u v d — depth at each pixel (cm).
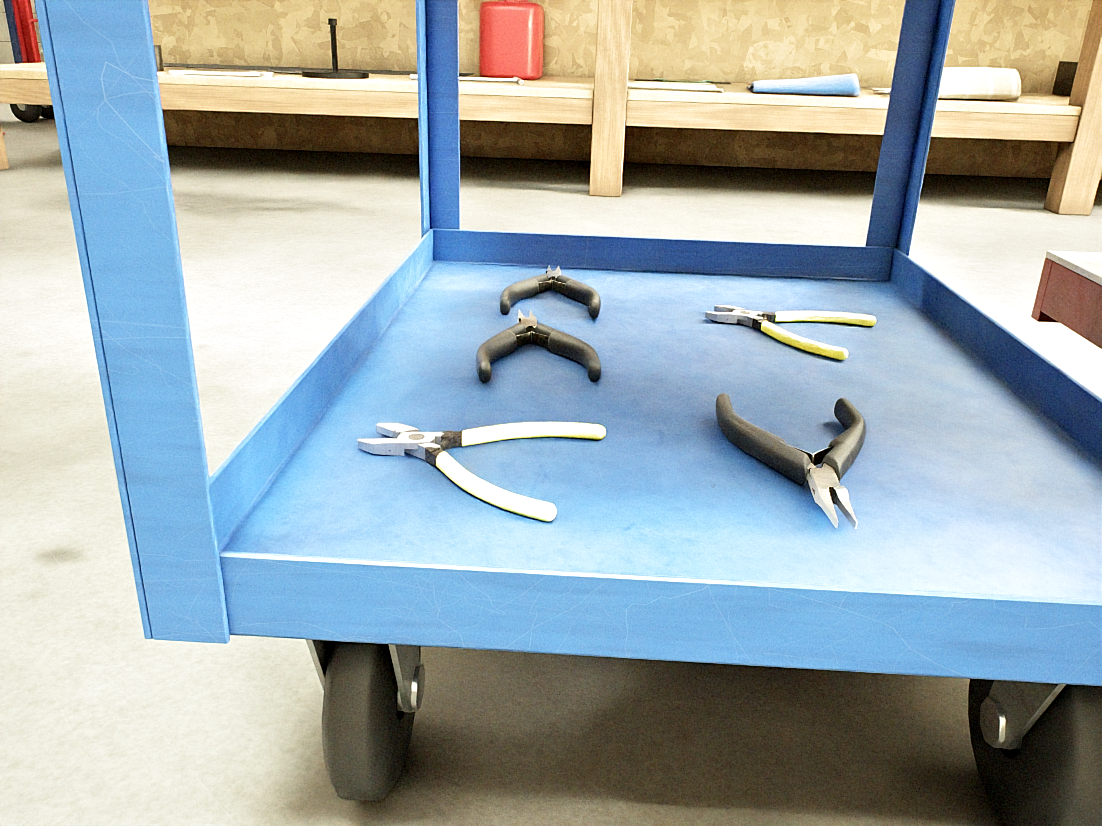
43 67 210.8
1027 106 188.9
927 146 74.3
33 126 293.9
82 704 47.5
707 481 43.5
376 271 133.3
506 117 195.5
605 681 50.5
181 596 31.1
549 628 31.2
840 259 80.6
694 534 38.9
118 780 42.9
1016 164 249.4
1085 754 36.1
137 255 26.6
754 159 252.6
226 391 88.3
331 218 168.8
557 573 30.3
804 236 166.4
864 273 81.0
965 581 36.1
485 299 71.7
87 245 26.5
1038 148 247.5
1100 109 187.9
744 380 56.5
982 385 56.9
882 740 46.8
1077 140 190.5
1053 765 36.9
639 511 40.6
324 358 50.1
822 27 238.9
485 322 66.1
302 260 138.2
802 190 217.1
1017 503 42.4
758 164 253.1
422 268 77.6
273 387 89.7
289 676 50.1
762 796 43.1
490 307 69.7
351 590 31.0
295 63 249.5
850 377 57.6
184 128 257.9
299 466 43.7
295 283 125.8
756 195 208.2
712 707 48.8
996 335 59.0
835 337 65.2
